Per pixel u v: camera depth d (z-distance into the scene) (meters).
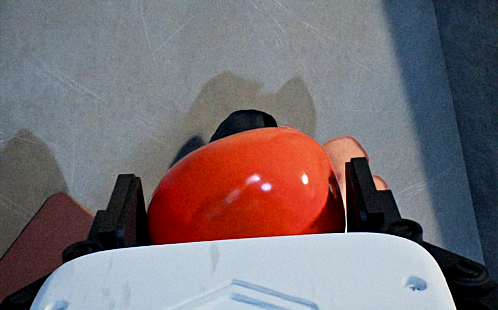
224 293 0.160
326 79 0.567
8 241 0.433
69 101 0.428
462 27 0.615
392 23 0.597
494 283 0.194
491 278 0.861
